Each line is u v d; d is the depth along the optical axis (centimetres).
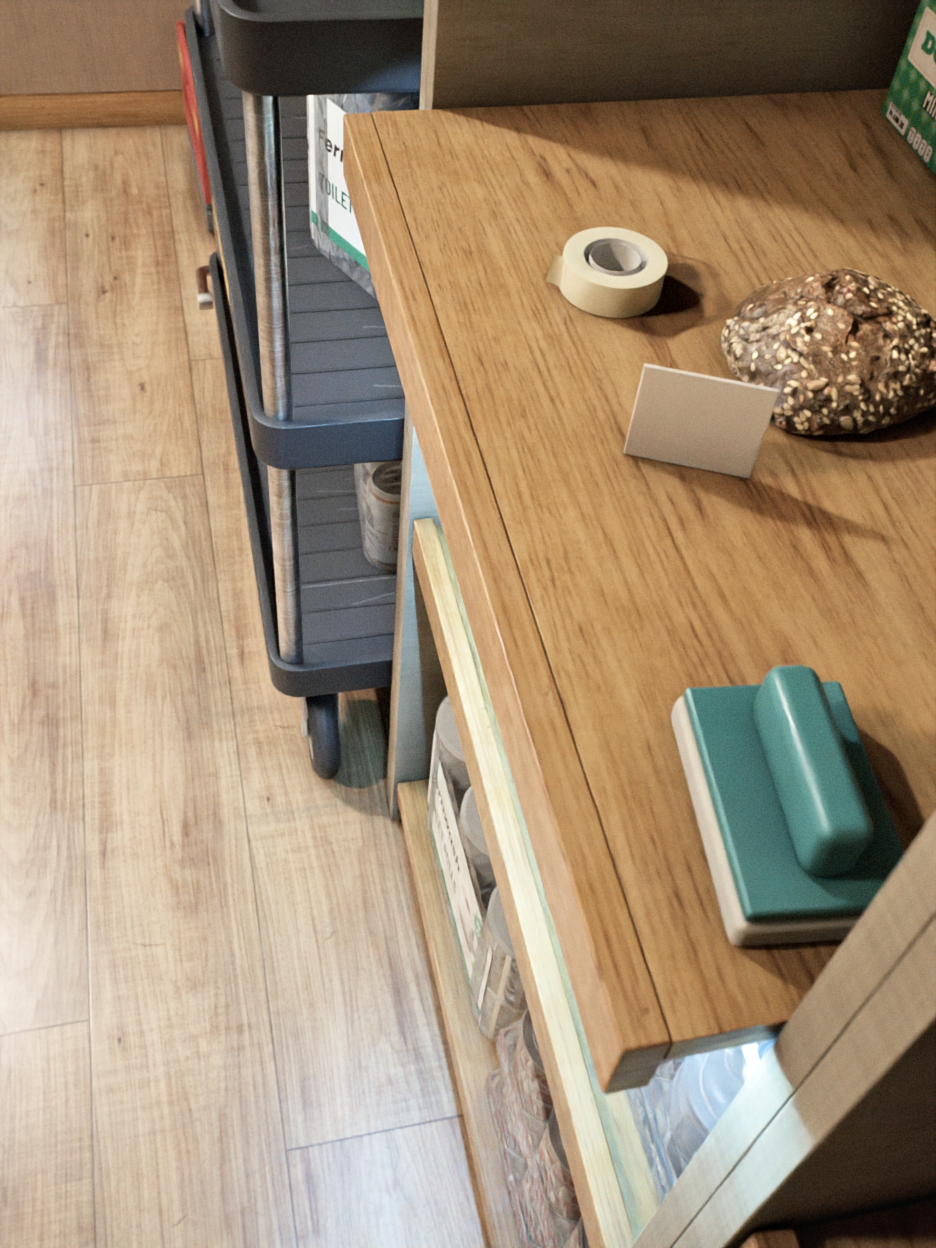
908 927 33.4
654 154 77.6
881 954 35.1
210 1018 131.7
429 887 132.7
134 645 162.2
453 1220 121.0
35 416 188.2
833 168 78.1
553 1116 96.5
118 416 189.5
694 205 74.3
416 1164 123.9
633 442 59.3
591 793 47.8
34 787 147.8
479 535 55.8
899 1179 47.8
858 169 78.2
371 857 145.1
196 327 204.4
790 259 71.4
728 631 53.3
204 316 206.4
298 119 144.5
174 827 145.7
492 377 62.9
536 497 57.7
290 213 132.4
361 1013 133.2
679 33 79.0
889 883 34.1
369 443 111.1
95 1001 132.0
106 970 134.2
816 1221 50.8
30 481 179.5
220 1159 122.9
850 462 60.8
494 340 64.8
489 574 54.4
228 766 151.5
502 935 108.6
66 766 149.9
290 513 117.6
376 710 158.4
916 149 79.6
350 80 85.2
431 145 76.4
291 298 123.1
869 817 42.0
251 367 112.4
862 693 51.7
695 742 47.6
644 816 47.1
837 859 42.2
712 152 78.3
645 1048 41.6
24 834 143.8
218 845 144.6
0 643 160.8
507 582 54.2
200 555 172.9
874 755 49.7
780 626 53.7
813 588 55.3
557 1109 79.9
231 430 189.4
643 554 55.8
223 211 127.5
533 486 58.1
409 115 78.5
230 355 167.0
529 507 57.2
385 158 75.2
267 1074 128.4
